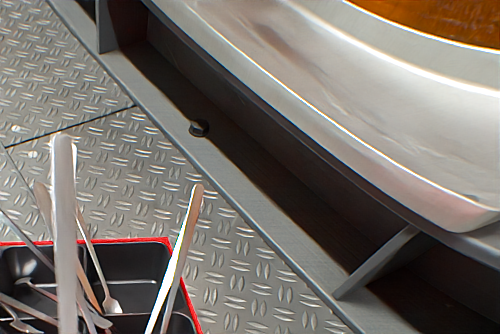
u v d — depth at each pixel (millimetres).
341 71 418
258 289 466
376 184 340
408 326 430
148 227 515
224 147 581
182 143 585
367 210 478
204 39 447
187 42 482
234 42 452
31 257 438
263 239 503
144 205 536
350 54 431
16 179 558
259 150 578
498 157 345
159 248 437
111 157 586
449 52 392
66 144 166
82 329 326
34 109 642
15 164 575
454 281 439
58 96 662
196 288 466
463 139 358
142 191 550
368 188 353
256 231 508
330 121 353
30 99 656
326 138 362
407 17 539
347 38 442
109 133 614
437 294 451
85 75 694
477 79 385
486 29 501
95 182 558
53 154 164
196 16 446
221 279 473
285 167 559
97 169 572
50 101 654
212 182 549
